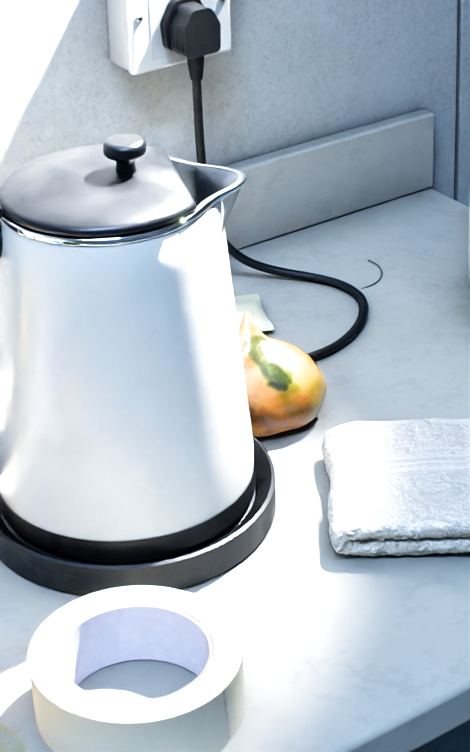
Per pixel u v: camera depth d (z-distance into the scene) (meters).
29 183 0.909
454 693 0.868
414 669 0.884
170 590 0.890
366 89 1.355
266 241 1.341
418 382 1.143
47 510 0.944
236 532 0.961
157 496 0.931
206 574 0.955
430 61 1.382
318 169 1.340
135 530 0.938
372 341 1.194
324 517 1.010
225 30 1.206
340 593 0.944
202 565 0.950
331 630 0.916
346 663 0.891
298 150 1.323
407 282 1.272
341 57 1.326
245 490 0.980
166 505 0.935
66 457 0.923
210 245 0.909
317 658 0.896
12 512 0.969
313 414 1.086
